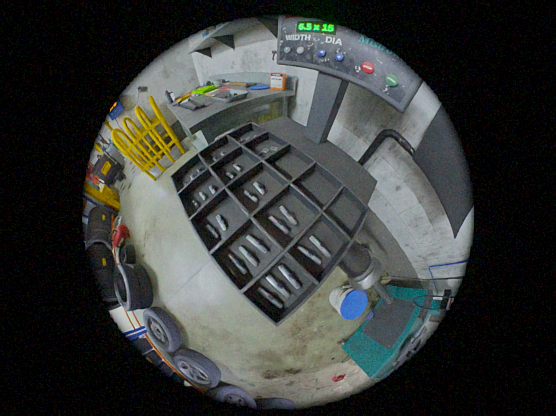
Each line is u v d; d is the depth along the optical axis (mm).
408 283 685
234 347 649
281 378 475
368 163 557
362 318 775
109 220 705
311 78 384
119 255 648
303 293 228
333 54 96
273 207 305
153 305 660
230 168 345
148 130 699
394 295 669
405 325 302
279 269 253
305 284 242
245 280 240
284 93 484
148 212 1083
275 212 300
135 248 877
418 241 468
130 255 752
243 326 763
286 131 425
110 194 826
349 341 631
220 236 273
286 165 356
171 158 1307
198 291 847
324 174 335
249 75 538
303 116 654
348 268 316
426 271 432
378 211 704
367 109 338
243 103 403
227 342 666
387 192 556
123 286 469
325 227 292
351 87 301
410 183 384
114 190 1035
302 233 249
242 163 353
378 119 333
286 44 115
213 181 327
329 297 892
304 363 584
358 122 430
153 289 746
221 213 293
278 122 452
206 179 329
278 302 219
